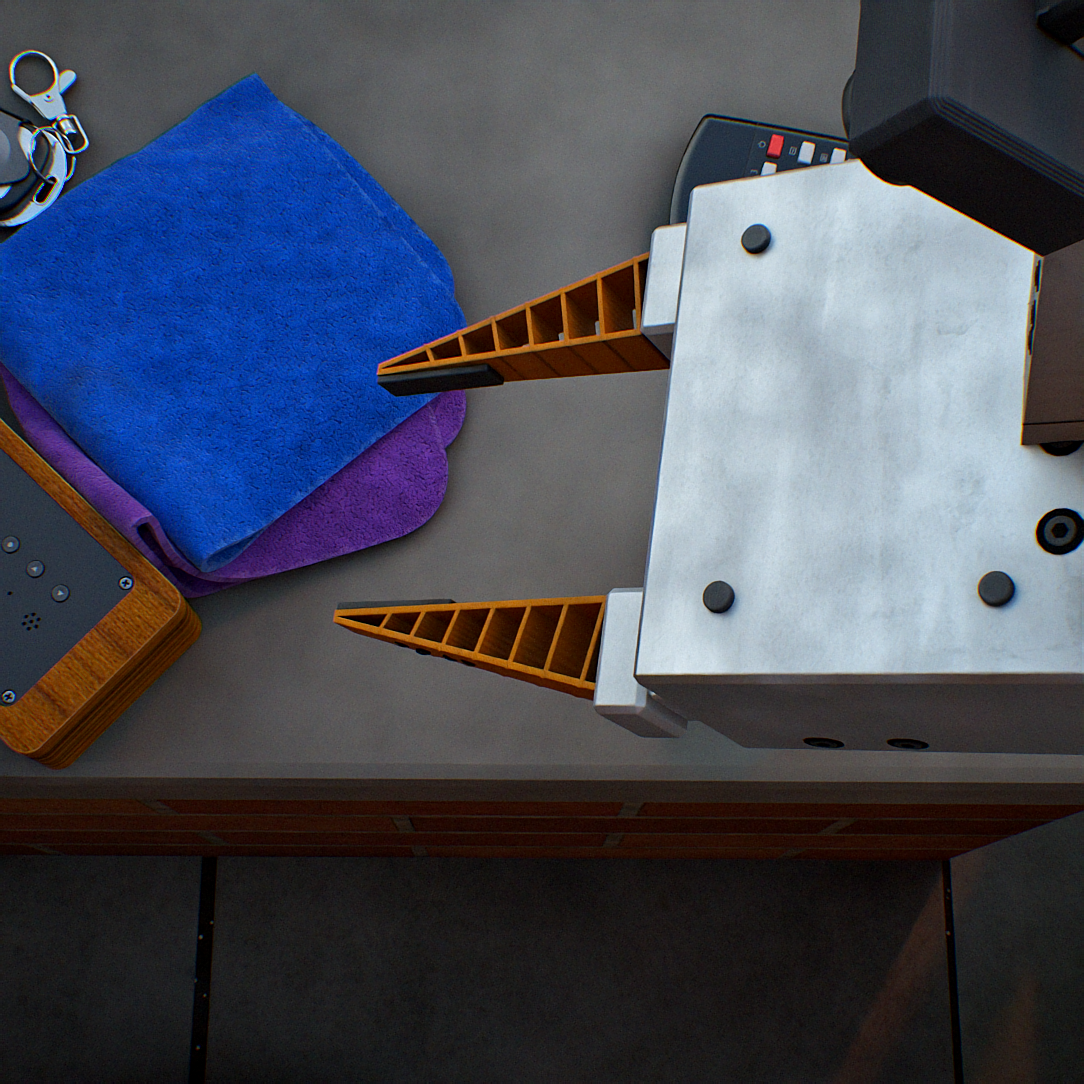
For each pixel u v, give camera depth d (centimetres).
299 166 50.9
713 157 51.6
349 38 54.3
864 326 31.3
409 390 40.4
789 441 31.2
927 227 31.3
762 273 32.8
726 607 30.6
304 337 49.4
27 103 53.4
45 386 48.1
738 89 54.0
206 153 51.3
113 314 49.5
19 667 45.3
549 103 53.8
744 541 31.0
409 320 49.9
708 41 54.5
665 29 54.6
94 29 54.2
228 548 48.3
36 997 100.3
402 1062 99.7
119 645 45.5
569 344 37.2
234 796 50.7
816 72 54.2
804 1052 100.3
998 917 102.7
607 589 49.4
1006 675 27.7
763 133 51.7
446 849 97.6
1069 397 26.7
